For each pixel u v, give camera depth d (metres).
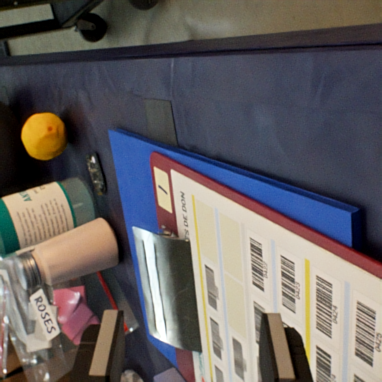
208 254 0.415
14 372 0.870
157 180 0.456
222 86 0.355
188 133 0.410
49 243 0.594
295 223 0.314
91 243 0.600
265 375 0.195
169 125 0.432
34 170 0.867
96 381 0.171
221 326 0.432
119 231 0.606
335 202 0.295
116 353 0.190
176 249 0.442
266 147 0.333
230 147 0.367
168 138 0.440
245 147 0.352
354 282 0.283
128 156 0.503
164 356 0.601
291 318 0.344
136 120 0.483
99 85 0.533
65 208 0.625
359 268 0.278
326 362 0.325
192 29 1.733
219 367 0.458
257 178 0.350
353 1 1.167
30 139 0.628
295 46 0.298
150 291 0.481
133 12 2.037
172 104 0.418
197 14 1.684
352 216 0.279
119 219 0.595
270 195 0.332
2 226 0.592
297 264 0.321
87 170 0.639
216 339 0.447
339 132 0.277
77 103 0.602
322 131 0.288
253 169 0.352
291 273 0.329
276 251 0.336
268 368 0.188
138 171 0.493
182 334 0.478
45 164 0.797
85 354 0.189
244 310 0.392
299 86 0.293
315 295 0.315
